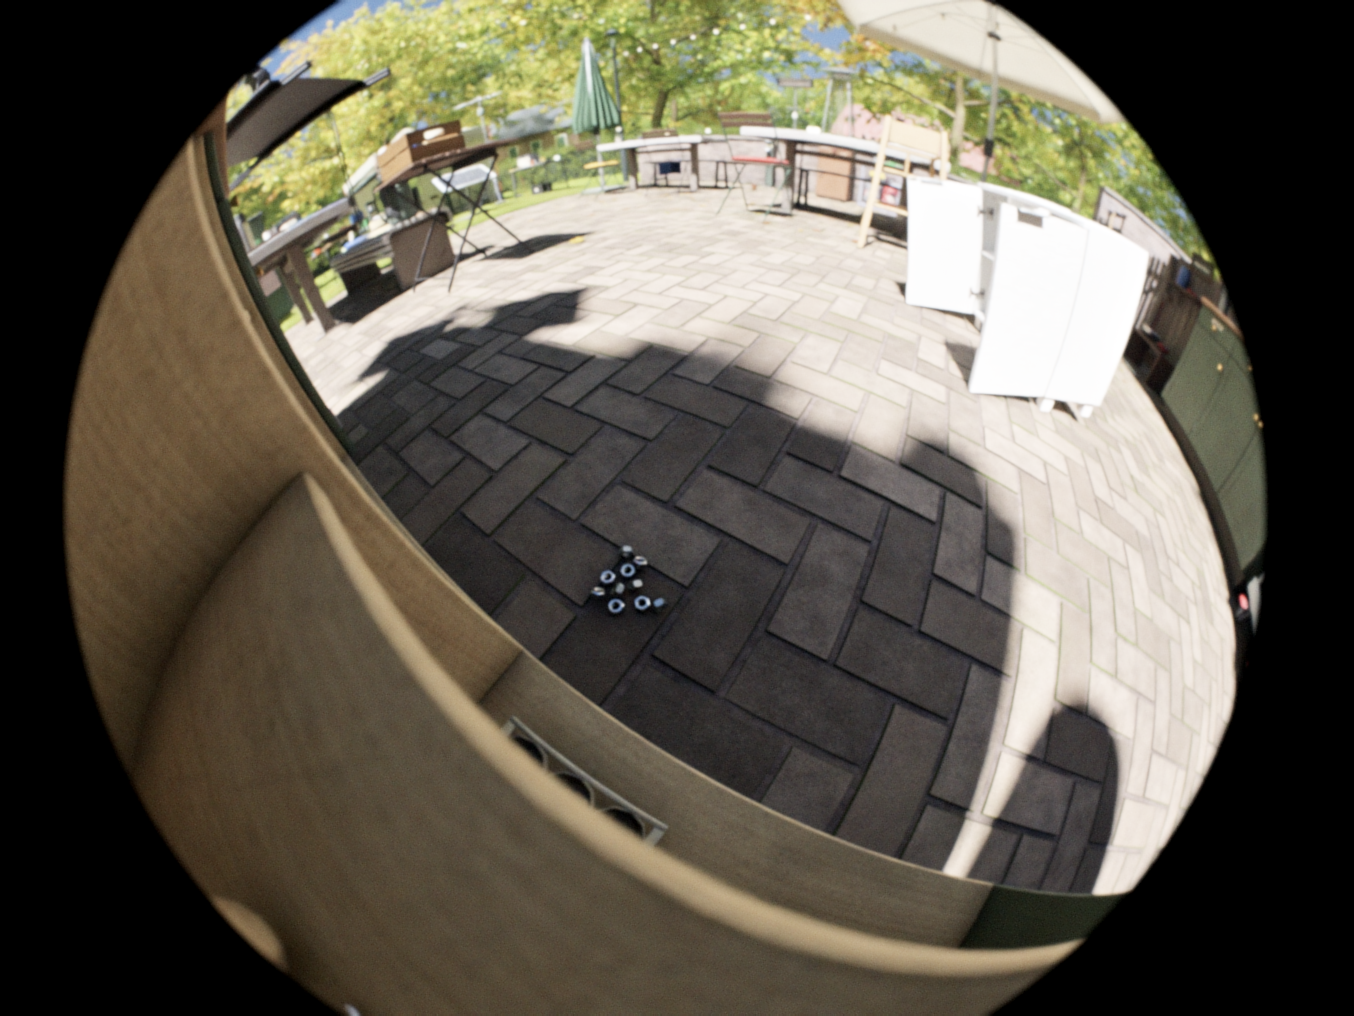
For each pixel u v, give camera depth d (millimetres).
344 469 136
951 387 783
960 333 1013
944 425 686
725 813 240
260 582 79
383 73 246
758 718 393
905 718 361
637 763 272
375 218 2980
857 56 4512
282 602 75
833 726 374
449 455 700
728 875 203
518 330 1044
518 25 4120
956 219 789
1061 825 187
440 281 1720
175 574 60
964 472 599
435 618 223
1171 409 694
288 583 80
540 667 328
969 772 295
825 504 574
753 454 647
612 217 2373
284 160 4851
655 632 468
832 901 173
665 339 919
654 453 661
